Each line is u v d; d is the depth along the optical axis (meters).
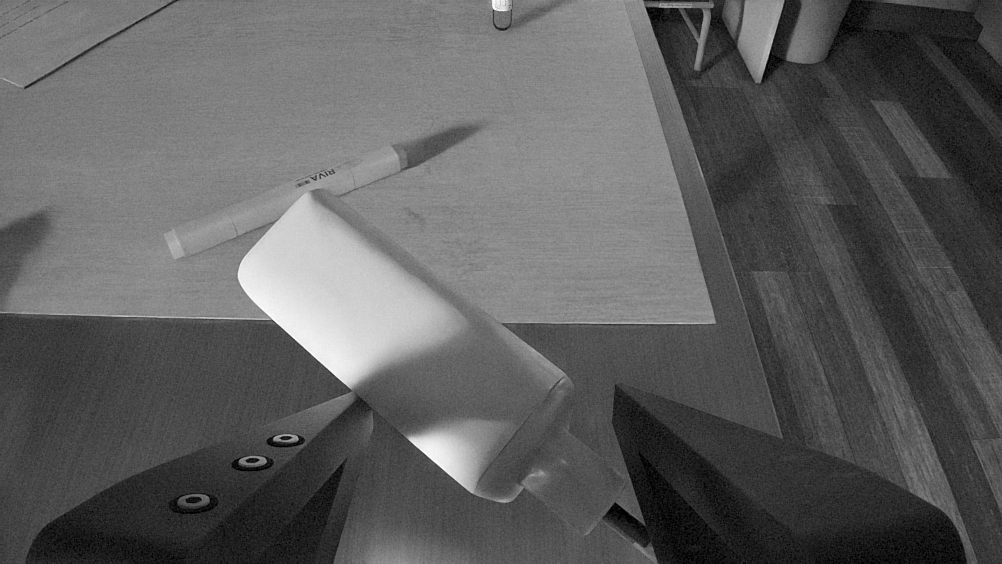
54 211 0.321
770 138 1.902
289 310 0.124
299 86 0.397
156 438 0.238
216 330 0.273
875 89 2.113
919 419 1.269
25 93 0.398
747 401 0.254
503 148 0.356
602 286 0.291
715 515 0.092
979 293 1.501
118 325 0.274
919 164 1.841
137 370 0.259
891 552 0.067
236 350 0.267
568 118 0.376
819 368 1.356
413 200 0.327
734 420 0.248
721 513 0.090
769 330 1.424
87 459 0.231
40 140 0.363
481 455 0.111
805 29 2.108
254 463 0.094
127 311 0.278
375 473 0.232
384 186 0.334
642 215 0.322
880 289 1.508
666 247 0.308
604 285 0.292
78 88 0.400
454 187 0.334
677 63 2.176
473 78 0.404
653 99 0.391
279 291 0.124
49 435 0.237
